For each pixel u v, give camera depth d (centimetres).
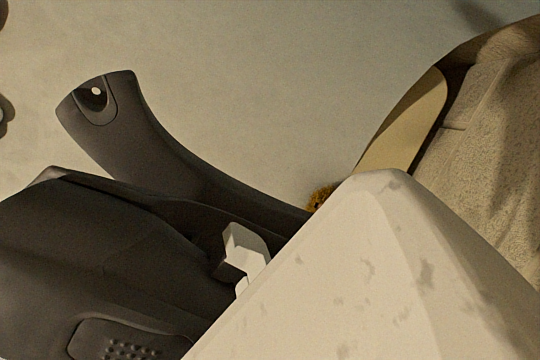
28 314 12.1
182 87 53.1
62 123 19.1
